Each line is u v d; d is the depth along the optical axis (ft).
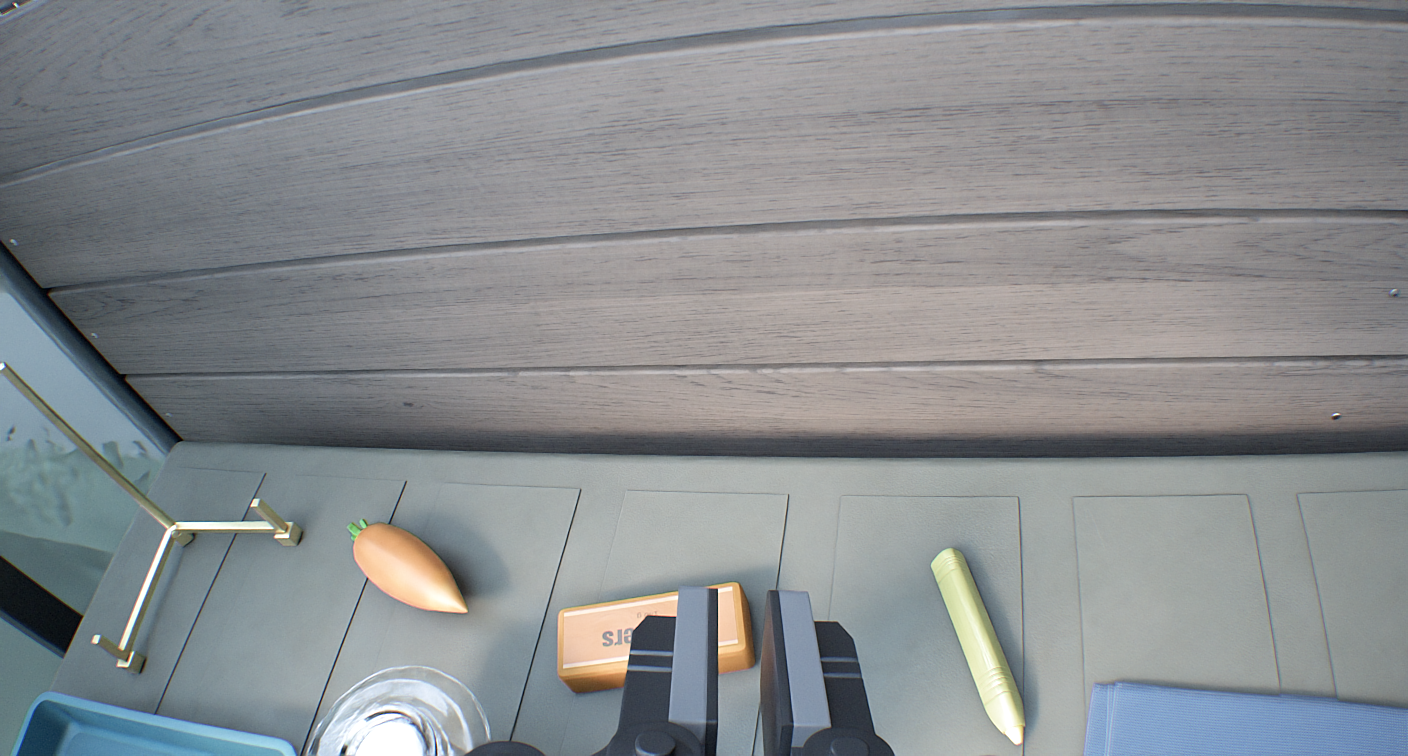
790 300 1.805
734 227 1.709
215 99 1.627
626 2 1.341
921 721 1.442
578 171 1.635
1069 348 1.759
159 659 1.888
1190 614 1.430
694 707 0.376
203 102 1.638
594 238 1.789
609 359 2.065
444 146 1.640
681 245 1.739
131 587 2.061
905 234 1.612
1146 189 1.420
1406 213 1.328
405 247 1.884
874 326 1.819
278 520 1.981
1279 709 1.253
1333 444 1.822
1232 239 1.455
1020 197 1.493
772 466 1.876
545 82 1.488
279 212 1.863
